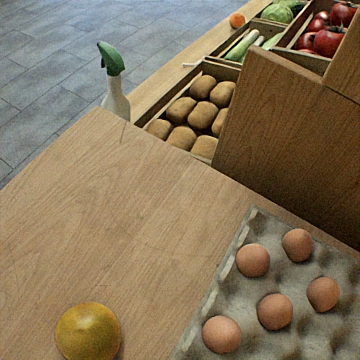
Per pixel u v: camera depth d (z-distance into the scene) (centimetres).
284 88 38.1
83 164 45.4
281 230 40.1
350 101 34.0
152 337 32.9
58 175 43.7
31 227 38.5
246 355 32.3
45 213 40.0
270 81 38.5
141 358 31.3
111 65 65.3
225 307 33.9
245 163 52.2
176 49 214.3
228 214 43.5
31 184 42.2
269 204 45.3
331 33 38.3
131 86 184.4
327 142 40.0
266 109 42.0
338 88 33.7
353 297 35.6
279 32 112.6
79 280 35.5
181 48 215.9
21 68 185.1
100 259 37.5
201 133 82.7
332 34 38.2
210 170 47.6
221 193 45.4
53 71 185.8
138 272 37.2
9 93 170.3
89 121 50.5
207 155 70.1
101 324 29.6
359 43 28.5
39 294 33.8
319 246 39.0
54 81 180.1
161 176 45.9
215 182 46.4
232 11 266.3
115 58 63.5
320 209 49.7
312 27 48.5
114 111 74.8
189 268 38.3
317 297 33.4
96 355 28.2
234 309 34.0
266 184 53.0
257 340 32.5
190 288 36.8
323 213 49.9
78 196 42.2
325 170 43.5
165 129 77.0
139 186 44.4
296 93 37.6
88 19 229.1
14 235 37.5
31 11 232.9
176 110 82.1
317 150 41.9
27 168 43.7
